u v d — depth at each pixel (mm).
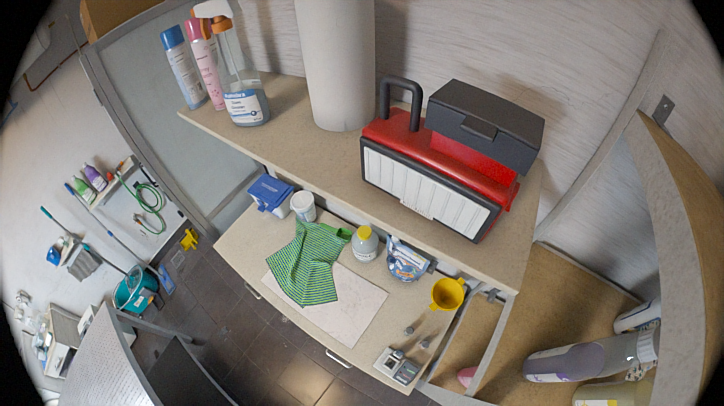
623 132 188
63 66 384
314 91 336
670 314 59
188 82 428
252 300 1566
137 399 433
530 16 205
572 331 329
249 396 1144
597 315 336
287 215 991
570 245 424
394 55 376
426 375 888
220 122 431
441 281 680
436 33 305
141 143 502
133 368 516
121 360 513
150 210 1483
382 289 807
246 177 1005
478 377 322
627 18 110
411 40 337
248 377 1227
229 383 1179
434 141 222
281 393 1185
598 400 182
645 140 137
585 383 257
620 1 101
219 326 1425
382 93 234
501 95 323
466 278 790
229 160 879
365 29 263
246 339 1390
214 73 392
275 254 883
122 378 464
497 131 159
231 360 1284
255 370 1263
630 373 228
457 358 629
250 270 843
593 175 285
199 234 1889
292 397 1175
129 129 445
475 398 288
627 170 242
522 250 255
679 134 135
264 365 1292
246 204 1075
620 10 110
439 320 735
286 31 442
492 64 294
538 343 329
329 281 821
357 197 304
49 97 375
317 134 382
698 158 117
